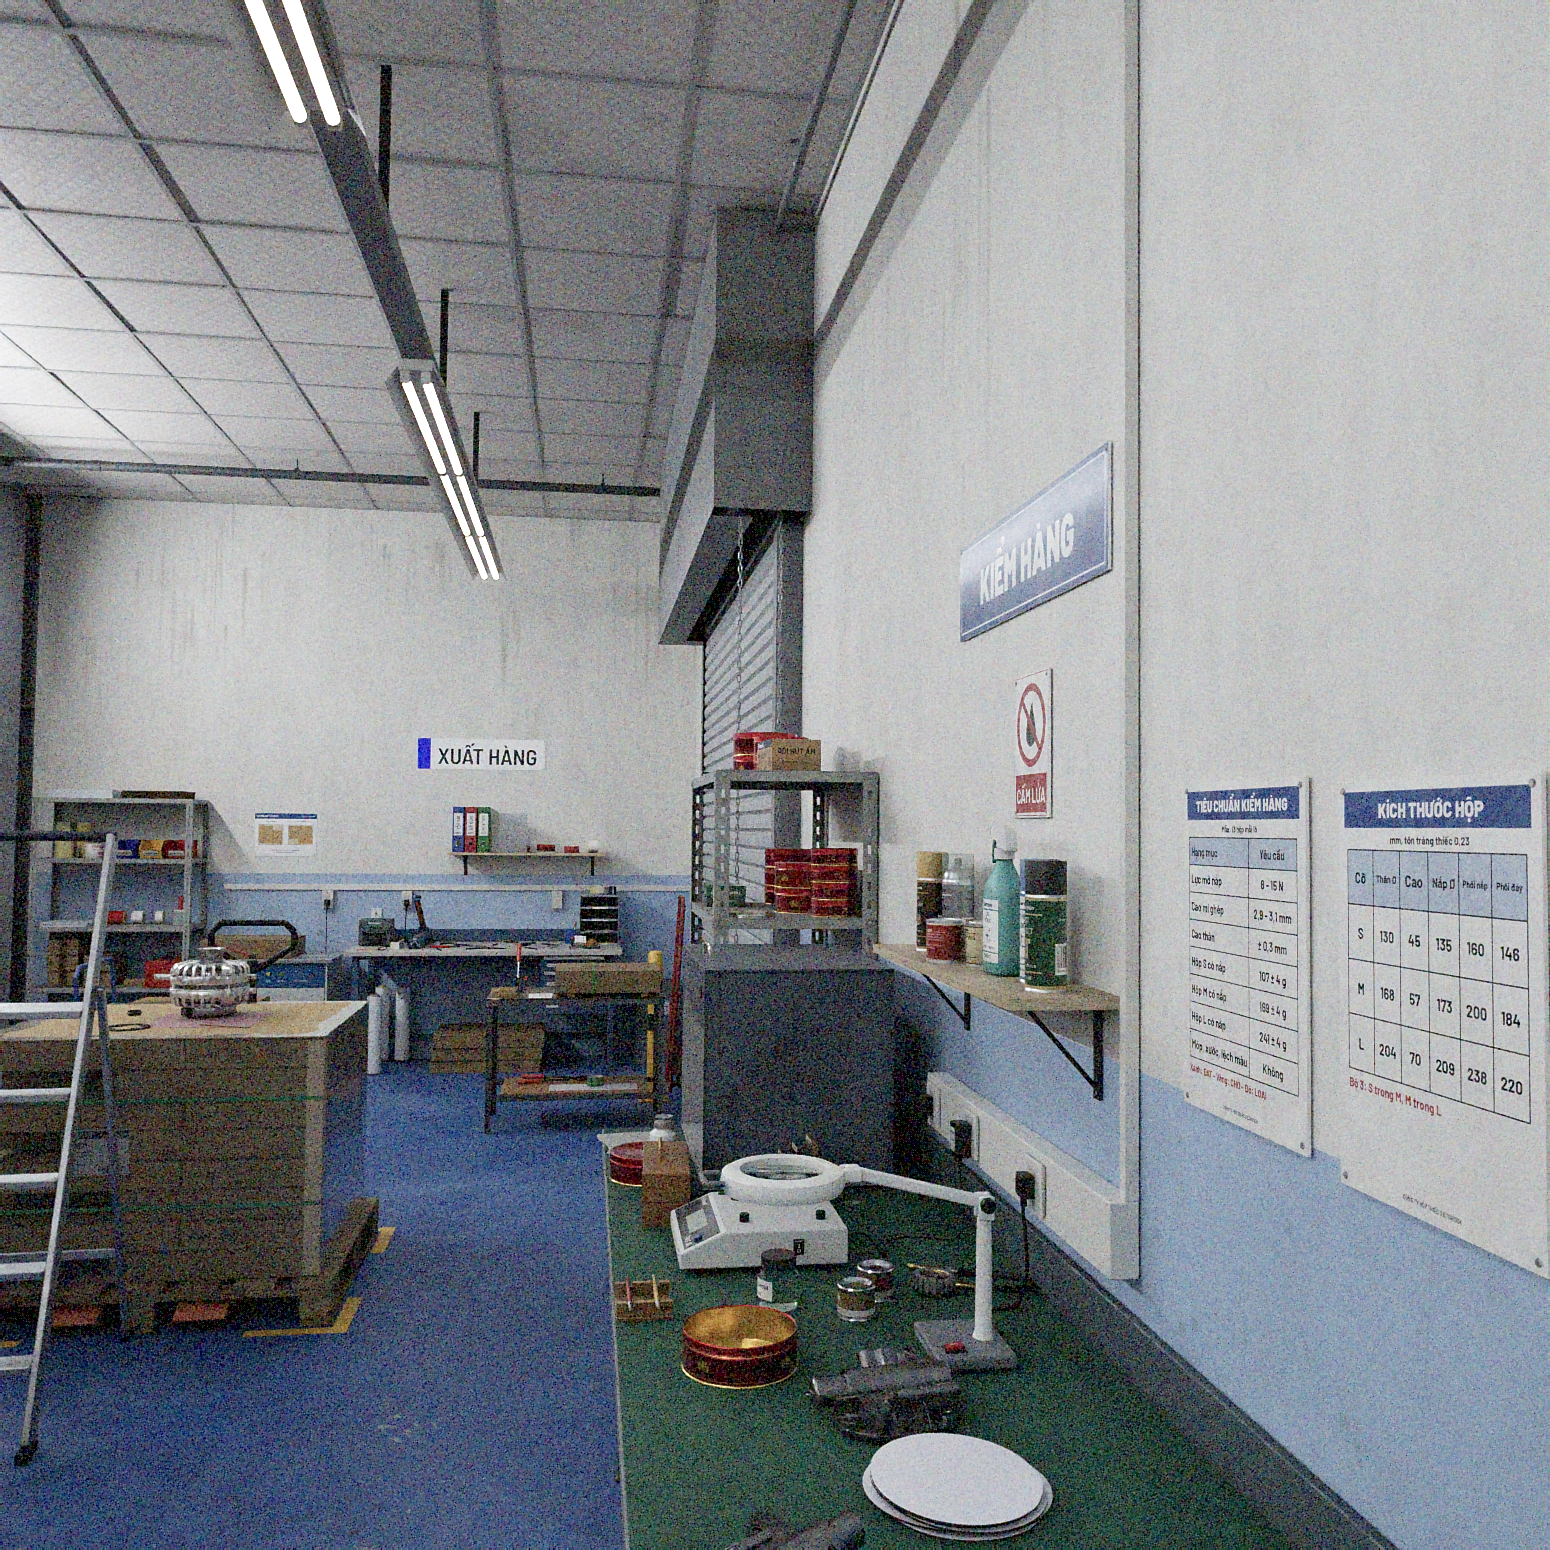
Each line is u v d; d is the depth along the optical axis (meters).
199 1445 3.434
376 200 3.445
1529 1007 1.096
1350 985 1.352
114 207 4.777
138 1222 4.239
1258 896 1.539
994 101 2.636
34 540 8.950
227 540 9.147
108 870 3.919
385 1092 7.990
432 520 9.357
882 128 3.662
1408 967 1.257
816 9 3.579
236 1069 4.303
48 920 8.882
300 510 9.227
